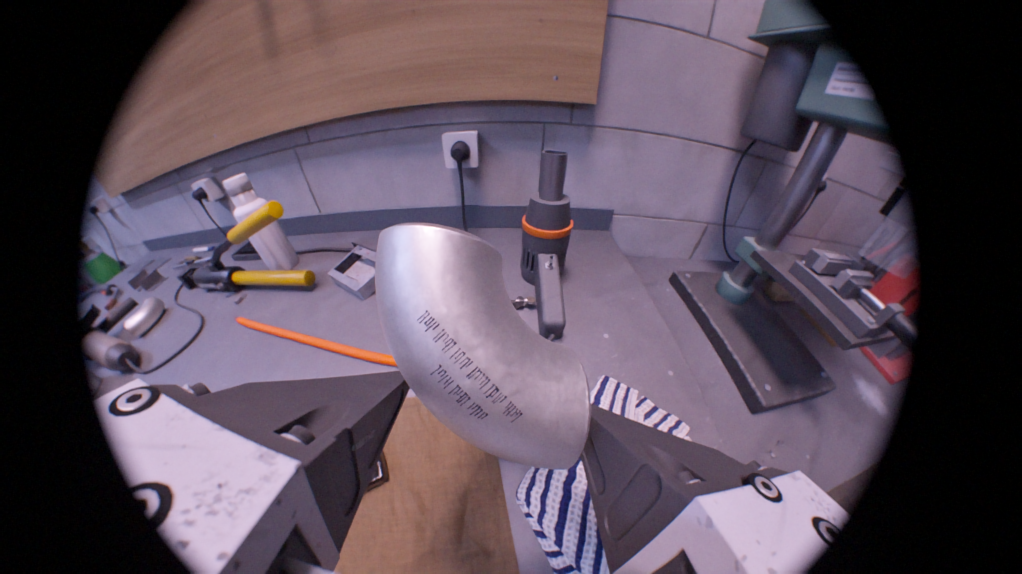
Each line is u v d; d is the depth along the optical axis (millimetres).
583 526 132
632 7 267
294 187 507
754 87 310
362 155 464
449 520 168
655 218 547
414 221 568
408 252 65
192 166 433
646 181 485
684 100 359
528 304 376
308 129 416
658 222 552
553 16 272
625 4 266
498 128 431
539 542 148
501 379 63
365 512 167
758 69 286
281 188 506
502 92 359
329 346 297
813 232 508
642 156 448
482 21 282
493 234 551
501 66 330
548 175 297
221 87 300
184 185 468
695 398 244
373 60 315
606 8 256
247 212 348
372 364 293
